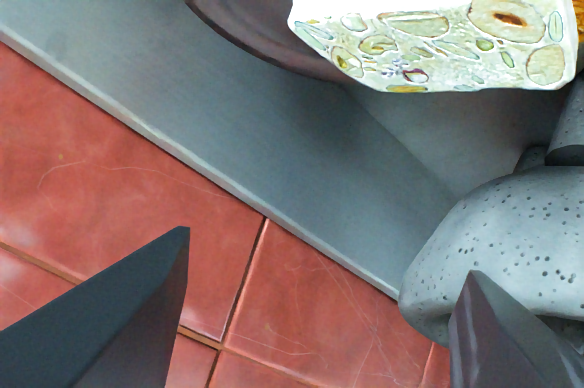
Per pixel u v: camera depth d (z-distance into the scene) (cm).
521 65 18.8
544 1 15.9
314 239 39.1
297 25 21.0
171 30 31.8
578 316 23.9
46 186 29.2
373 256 42.8
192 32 32.7
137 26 30.4
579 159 28.1
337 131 40.3
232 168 34.6
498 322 7.1
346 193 40.9
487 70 19.7
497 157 42.1
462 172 45.9
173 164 34.2
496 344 7.1
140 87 30.6
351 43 20.9
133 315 6.1
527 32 17.3
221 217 36.5
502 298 7.7
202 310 35.5
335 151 40.2
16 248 28.3
